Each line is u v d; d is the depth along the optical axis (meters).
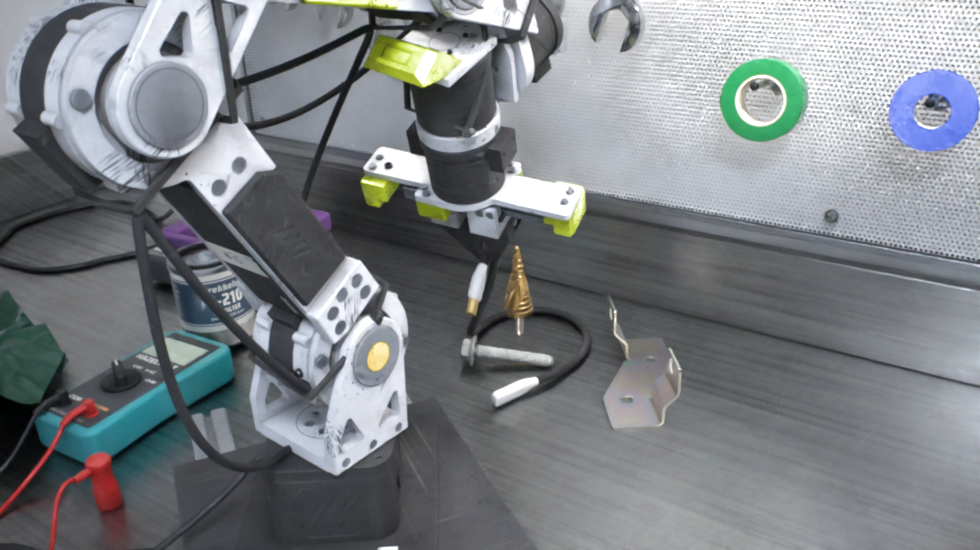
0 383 0.684
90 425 0.671
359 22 0.990
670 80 0.804
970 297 0.708
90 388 0.721
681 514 0.602
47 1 1.209
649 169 0.831
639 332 0.842
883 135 0.698
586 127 0.853
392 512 0.526
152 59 0.345
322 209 1.127
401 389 0.521
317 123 1.069
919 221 0.707
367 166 0.631
